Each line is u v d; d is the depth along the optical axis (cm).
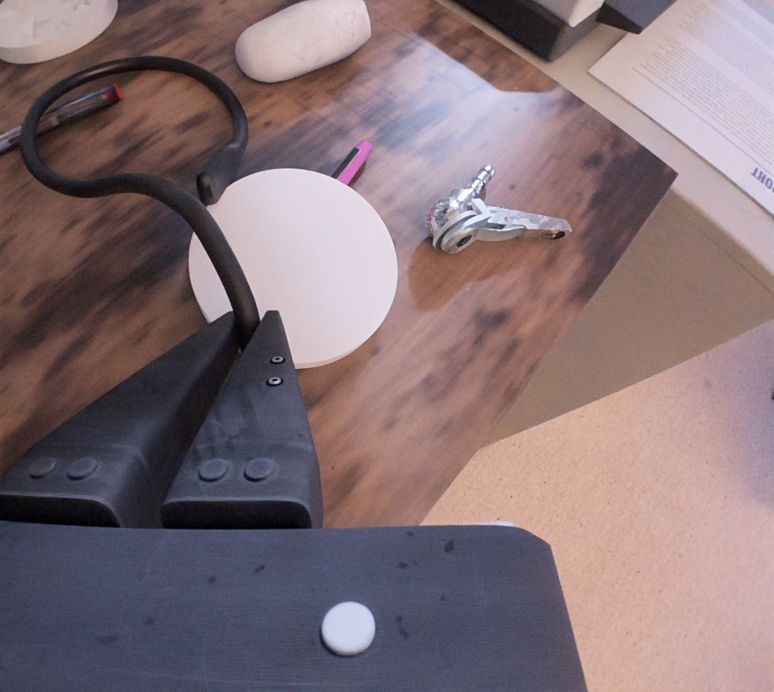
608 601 85.1
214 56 23.4
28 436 15.6
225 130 21.7
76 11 22.0
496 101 24.9
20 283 17.6
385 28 26.0
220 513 6.6
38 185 19.3
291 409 8.6
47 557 5.1
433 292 20.1
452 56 25.8
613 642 82.4
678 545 90.9
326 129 22.5
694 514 93.7
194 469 7.0
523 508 89.6
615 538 89.8
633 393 102.0
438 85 24.7
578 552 87.9
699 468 97.7
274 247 17.4
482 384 18.9
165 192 13.0
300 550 5.5
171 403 8.9
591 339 43.6
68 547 5.3
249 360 10.5
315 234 18.0
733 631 85.5
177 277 18.7
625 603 85.4
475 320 19.9
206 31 24.1
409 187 21.9
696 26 35.0
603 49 31.6
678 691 80.1
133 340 17.5
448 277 20.5
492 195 22.5
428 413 18.1
